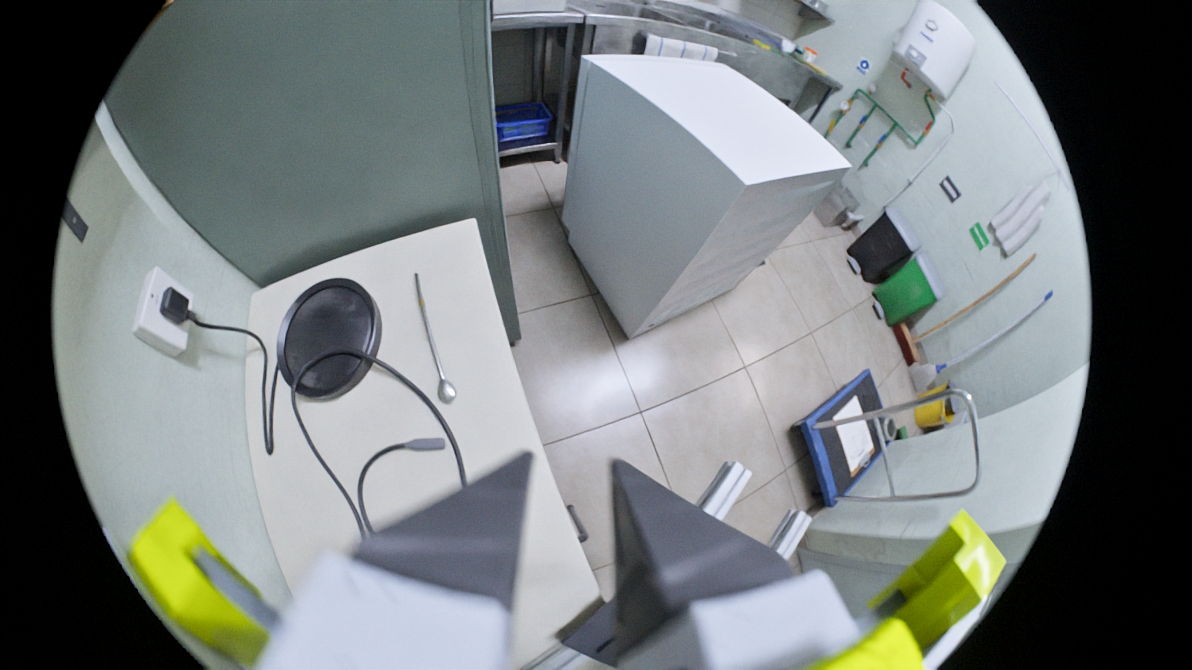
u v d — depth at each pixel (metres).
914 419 1.153
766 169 0.487
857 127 1.341
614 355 1.188
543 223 1.425
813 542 0.783
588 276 1.325
